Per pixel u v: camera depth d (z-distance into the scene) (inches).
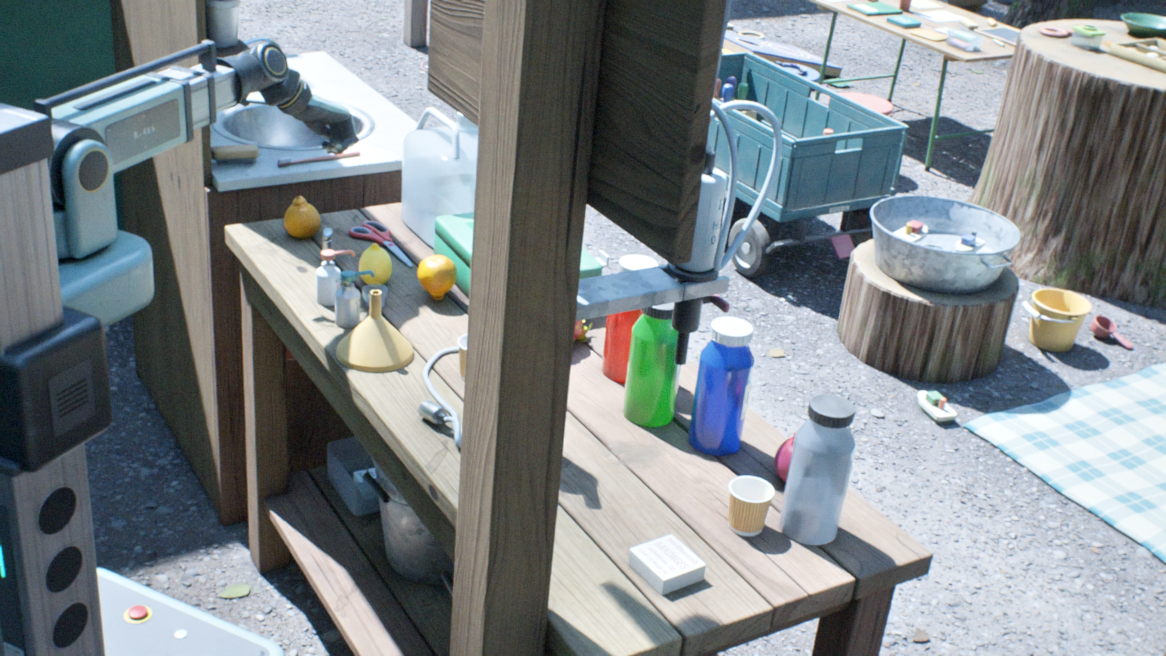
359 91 128.45
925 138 237.60
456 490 74.94
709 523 74.09
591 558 70.43
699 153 49.11
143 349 138.33
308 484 114.96
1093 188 178.62
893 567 71.93
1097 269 181.88
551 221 54.82
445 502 74.71
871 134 173.38
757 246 174.89
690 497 76.19
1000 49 215.61
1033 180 184.22
